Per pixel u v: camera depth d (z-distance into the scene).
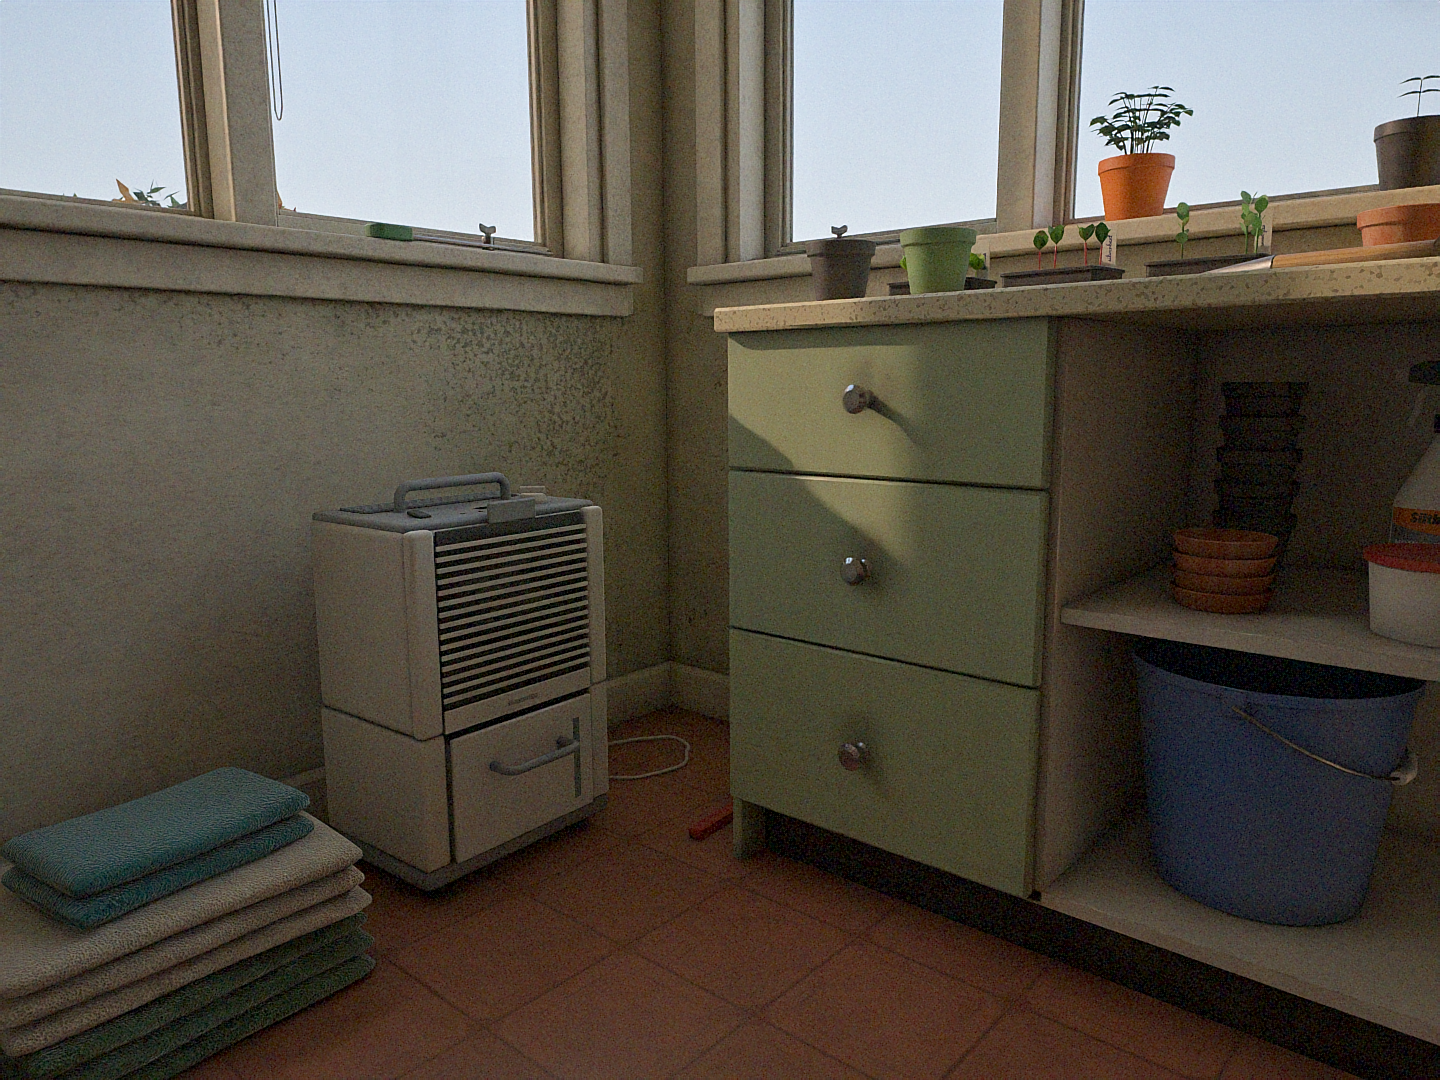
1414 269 0.785
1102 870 1.145
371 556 1.250
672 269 1.950
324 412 1.469
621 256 1.854
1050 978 1.120
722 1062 0.986
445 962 1.159
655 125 1.909
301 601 1.470
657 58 1.896
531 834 1.399
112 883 0.936
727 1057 0.993
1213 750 1.016
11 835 1.221
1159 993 1.077
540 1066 0.982
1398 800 1.239
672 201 1.928
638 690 2.002
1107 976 1.115
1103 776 1.212
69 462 1.229
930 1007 1.070
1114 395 1.118
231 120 1.334
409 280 1.533
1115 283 0.938
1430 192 1.117
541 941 1.202
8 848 0.984
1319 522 1.260
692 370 1.947
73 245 1.196
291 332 1.421
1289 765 0.978
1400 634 0.905
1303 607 1.047
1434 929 1.018
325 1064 0.987
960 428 1.077
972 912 1.220
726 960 1.160
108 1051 0.916
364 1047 1.012
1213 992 1.039
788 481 1.241
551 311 1.745
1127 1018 1.049
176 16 1.349
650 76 1.887
